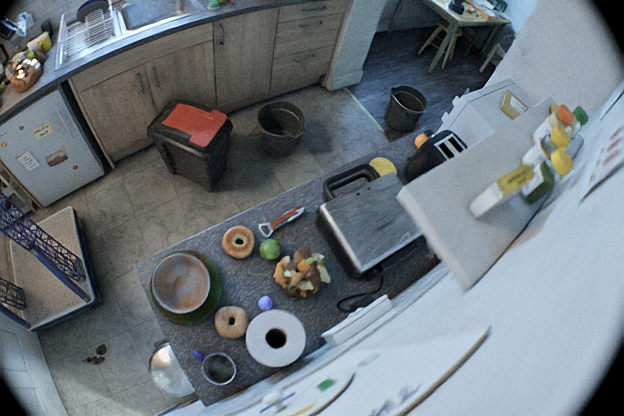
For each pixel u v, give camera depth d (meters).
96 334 1.401
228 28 1.542
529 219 0.392
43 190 1.522
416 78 2.797
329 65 2.308
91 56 1.155
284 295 0.825
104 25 1.212
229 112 2.247
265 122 2.118
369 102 2.510
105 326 1.437
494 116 0.930
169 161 1.794
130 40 1.228
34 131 1.184
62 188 1.638
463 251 0.350
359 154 2.238
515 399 0.083
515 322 0.153
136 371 1.361
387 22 3.020
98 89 1.340
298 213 0.925
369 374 0.258
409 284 0.888
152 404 1.289
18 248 1.333
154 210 1.817
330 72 2.361
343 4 1.803
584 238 0.160
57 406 1.045
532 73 1.021
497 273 0.299
